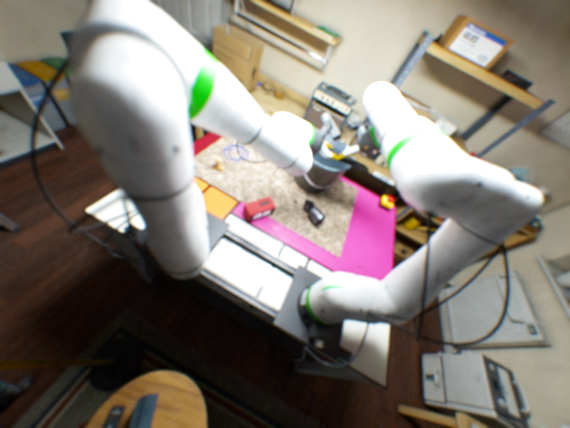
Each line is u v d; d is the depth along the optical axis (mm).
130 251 1025
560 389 1153
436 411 1515
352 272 941
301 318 711
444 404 1382
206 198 932
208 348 1320
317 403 1326
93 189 1700
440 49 1025
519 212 380
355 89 1620
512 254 1739
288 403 1282
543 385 1216
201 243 448
